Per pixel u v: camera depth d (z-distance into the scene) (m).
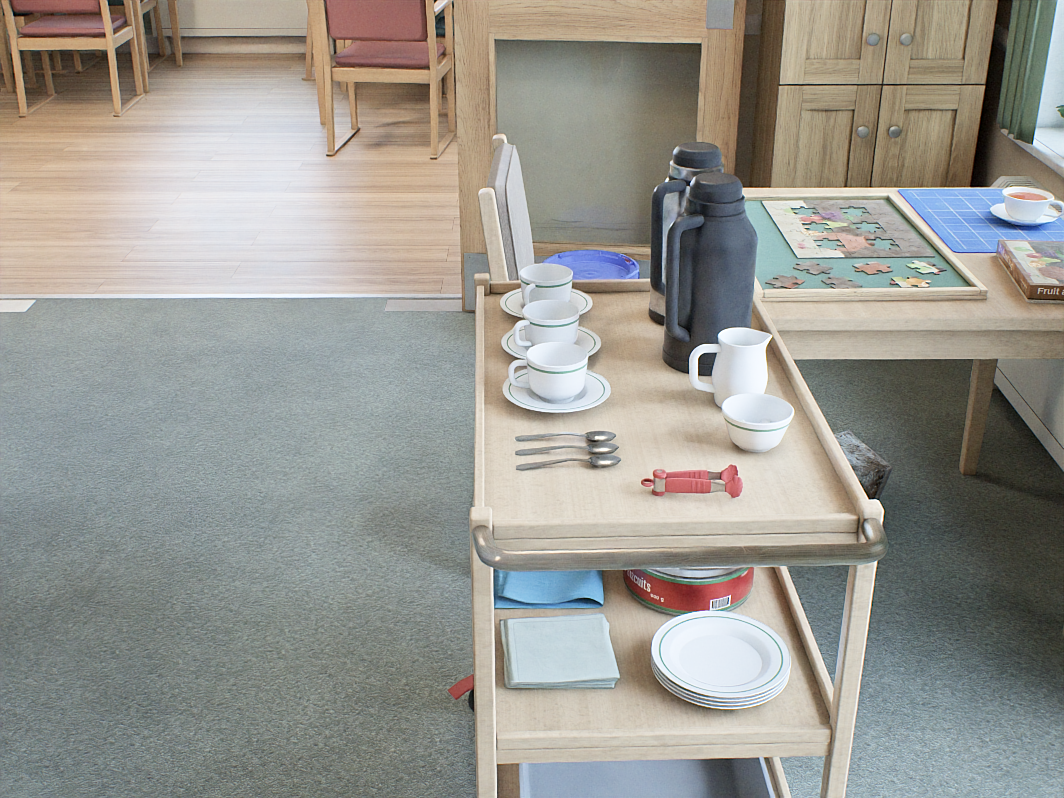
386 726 2.383
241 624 2.676
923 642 2.613
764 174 3.883
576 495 1.493
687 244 1.729
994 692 2.468
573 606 1.802
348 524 3.040
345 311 4.284
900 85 3.660
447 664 2.552
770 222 2.726
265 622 2.682
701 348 1.667
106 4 6.636
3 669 2.541
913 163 3.766
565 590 1.817
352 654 2.582
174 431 3.484
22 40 6.735
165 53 8.347
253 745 2.337
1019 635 2.634
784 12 3.581
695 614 1.725
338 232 5.051
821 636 2.633
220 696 2.463
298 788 2.236
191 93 7.382
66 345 4.027
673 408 1.702
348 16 5.837
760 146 3.950
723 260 1.721
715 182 1.714
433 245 4.903
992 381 3.133
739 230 1.725
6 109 7.023
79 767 2.285
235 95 7.331
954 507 3.104
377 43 6.229
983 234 2.669
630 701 1.616
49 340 4.064
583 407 1.668
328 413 3.582
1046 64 3.276
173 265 4.704
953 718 2.399
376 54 6.004
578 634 1.721
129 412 3.591
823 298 2.328
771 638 1.678
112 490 3.191
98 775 2.266
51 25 6.772
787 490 1.502
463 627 2.664
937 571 2.851
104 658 2.572
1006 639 2.622
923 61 3.629
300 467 3.297
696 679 1.619
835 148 3.747
